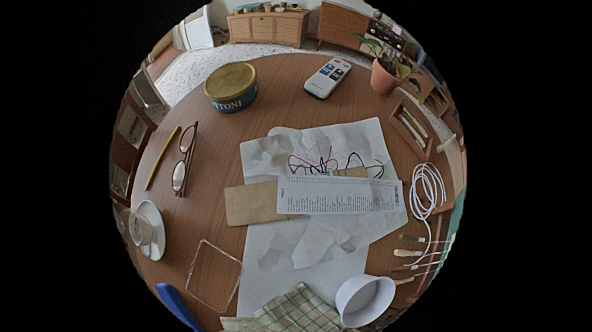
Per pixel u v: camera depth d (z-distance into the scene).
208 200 0.233
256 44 1.515
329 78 0.301
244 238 0.219
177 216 0.220
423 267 0.196
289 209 0.229
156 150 0.254
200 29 1.149
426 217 0.228
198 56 1.471
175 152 0.255
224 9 1.155
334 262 0.211
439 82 0.813
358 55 1.563
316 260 0.211
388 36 0.872
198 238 0.213
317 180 0.244
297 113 0.288
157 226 0.200
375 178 0.254
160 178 0.237
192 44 1.409
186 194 0.233
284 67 0.331
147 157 0.249
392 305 0.172
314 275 0.204
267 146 0.262
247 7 0.954
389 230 0.227
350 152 0.263
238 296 0.186
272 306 0.170
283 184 0.240
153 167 0.236
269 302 0.182
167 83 1.321
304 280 0.201
